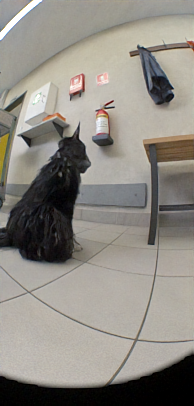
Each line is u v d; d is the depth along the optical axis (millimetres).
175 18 640
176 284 151
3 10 875
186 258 246
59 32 1555
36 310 123
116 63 1152
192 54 615
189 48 623
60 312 128
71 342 64
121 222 859
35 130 1467
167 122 788
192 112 667
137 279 214
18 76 2657
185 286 132
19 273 229
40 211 350
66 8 1041
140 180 851
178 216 640
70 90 1397
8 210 1168
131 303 137
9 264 259
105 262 322
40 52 2015
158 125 829
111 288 194
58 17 1225
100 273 261
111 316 113
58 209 394
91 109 1226
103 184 989
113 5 892
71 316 118
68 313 125
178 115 738
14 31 1405
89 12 1105
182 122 716
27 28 1395
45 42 1773
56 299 160
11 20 1142
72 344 61
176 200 676
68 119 1381
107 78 1179
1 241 348
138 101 950
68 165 432
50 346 55
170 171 736
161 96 789
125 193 877
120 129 1011
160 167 782
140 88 952
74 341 66
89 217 1012
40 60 2233
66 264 308
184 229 556
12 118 1292
